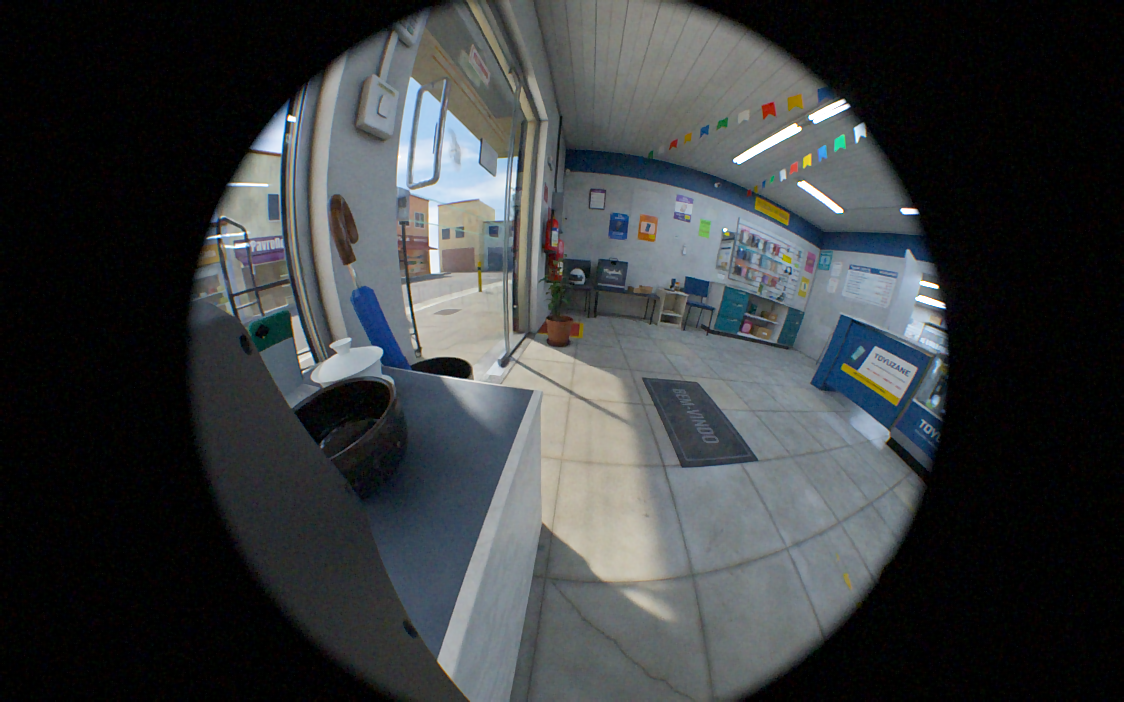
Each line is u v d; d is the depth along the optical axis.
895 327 0.809
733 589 0.306
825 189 1.071
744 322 2.967
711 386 1.417
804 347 2.806
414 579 0.073
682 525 0.535
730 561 0.387
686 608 0.295
